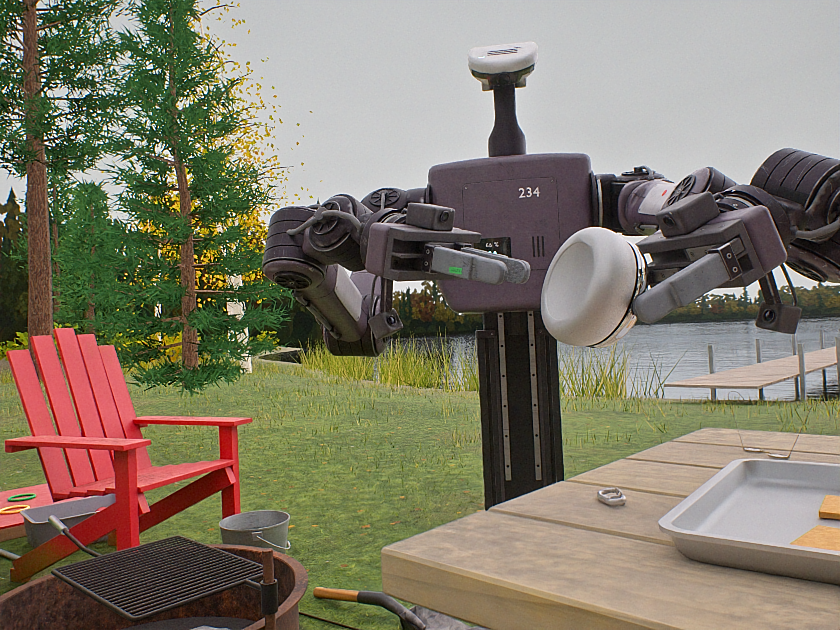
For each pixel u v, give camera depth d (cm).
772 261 49.6
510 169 116.1
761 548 45.1
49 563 258.4
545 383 133.9
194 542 199.0
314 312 85.9
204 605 221.1
